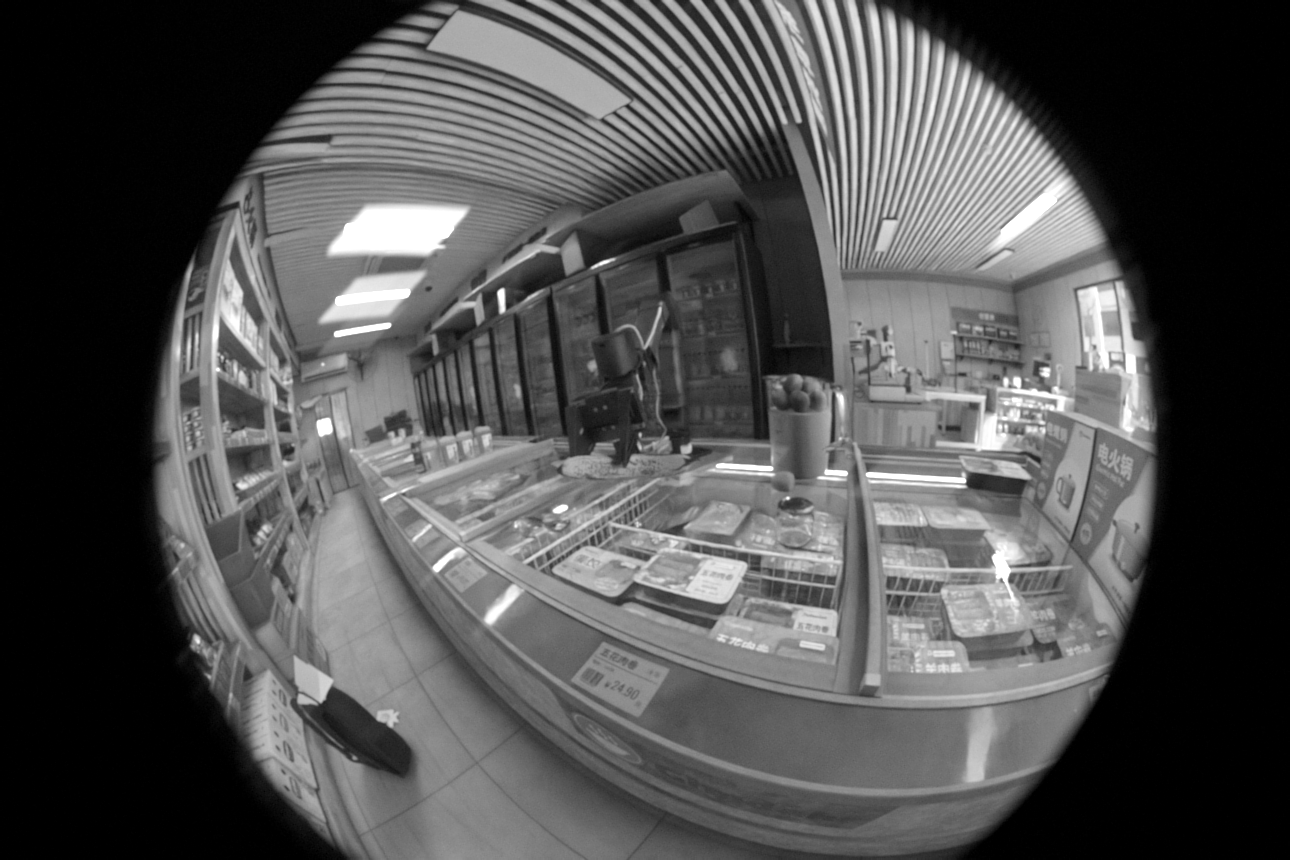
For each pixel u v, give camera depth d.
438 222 1.953
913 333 3.868
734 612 0.597
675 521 1.051
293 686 0.377
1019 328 2.384
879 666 0.174
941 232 1.926
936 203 1.428
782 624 0.535
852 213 2.223
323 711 0.269
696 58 0.616
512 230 2.710
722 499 1.073
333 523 2.661
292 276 1.186
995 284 2.470
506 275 2.818
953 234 1.838
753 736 0.165
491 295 3.298
